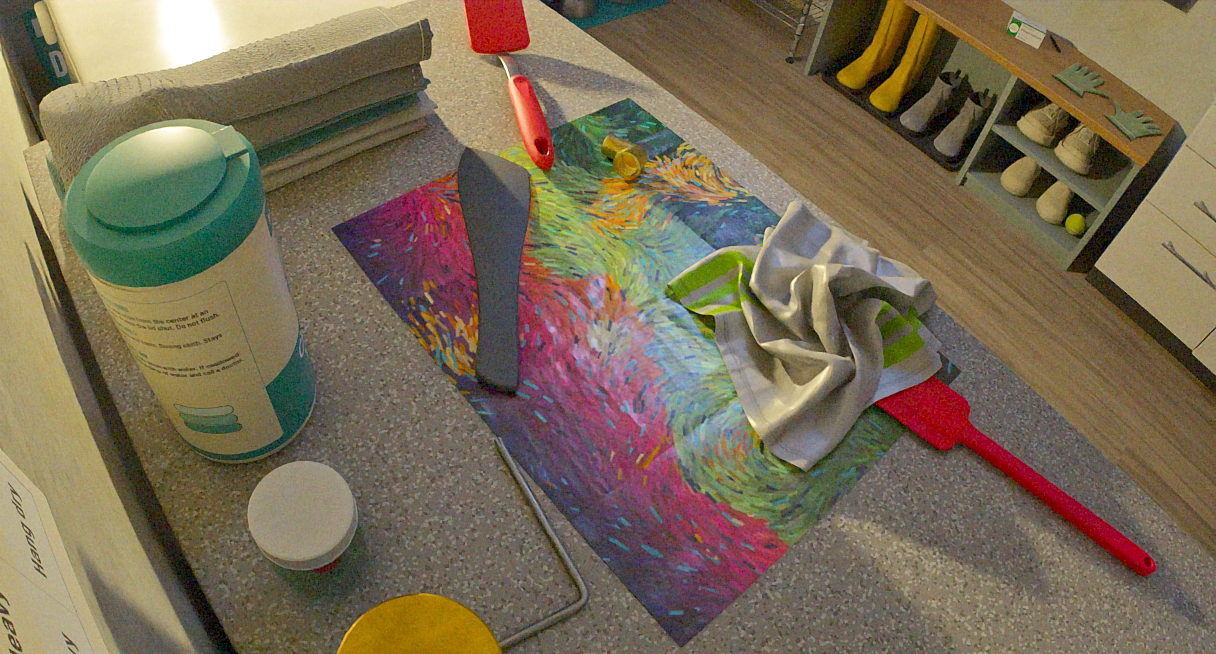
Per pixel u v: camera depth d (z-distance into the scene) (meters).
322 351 0.527
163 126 0.364
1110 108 1.862
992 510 0.507
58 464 0.276
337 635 0.405
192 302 0.343
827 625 0.443
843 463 0.519
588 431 0.513
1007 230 2.162
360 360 0.526
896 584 0.464
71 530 0.243
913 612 0.453
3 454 0.199
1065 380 1.806
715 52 2.556
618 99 0.757
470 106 0.722
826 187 2.160
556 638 0.422
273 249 0.388
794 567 0.466
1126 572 0.481
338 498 0.384
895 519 0.495
